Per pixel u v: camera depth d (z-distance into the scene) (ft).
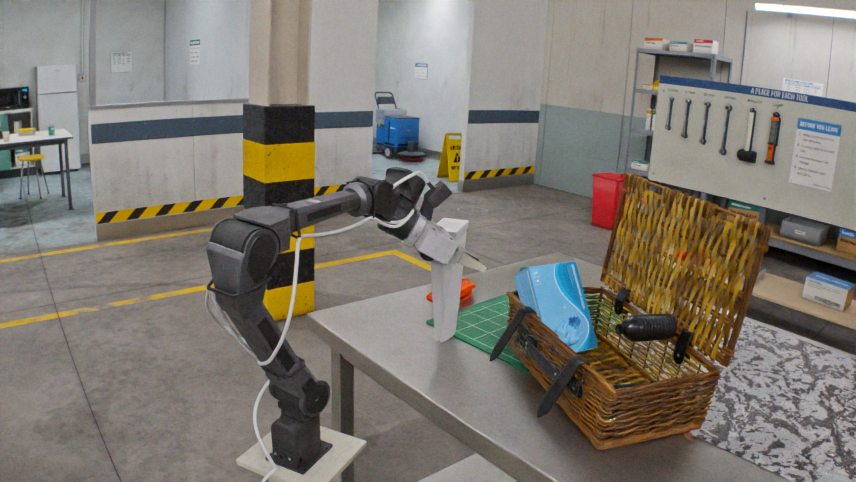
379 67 32.981
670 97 11.871
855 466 2.616
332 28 17.712
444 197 3.430
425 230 3.382
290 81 10.374
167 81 27.011
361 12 18.200
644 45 19.083
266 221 2.572
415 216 3.444
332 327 4.168
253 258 2.485
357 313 4.429
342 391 4.451
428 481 5.465
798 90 16.413
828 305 10.689
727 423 3.111
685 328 3.268
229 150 16.639
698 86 11.416
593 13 21.920
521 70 23.468
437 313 4.020
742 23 17.453
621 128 21.870
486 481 5.500
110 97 25.787
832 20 15.091
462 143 22.662
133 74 26.225
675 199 3.449
